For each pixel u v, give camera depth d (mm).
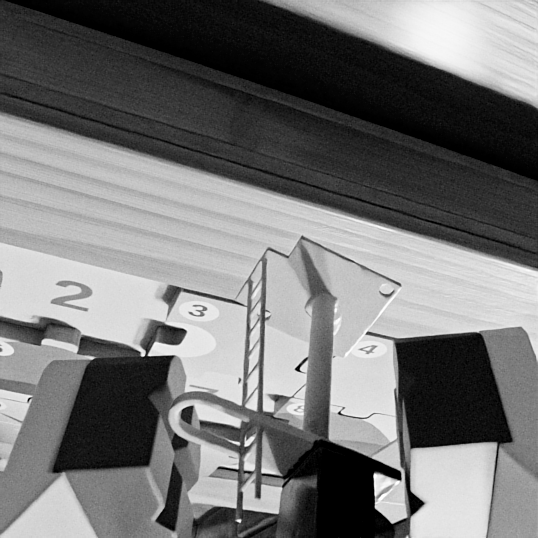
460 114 247
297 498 70
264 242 227
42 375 74
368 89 238
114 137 193
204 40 221
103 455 64
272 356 294
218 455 400
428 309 262
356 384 317
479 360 72
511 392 68
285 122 225
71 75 198
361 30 218
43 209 214
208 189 206
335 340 101
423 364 72
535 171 271
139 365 74
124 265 239
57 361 76
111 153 193
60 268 255
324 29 218
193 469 81
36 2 208
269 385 318
